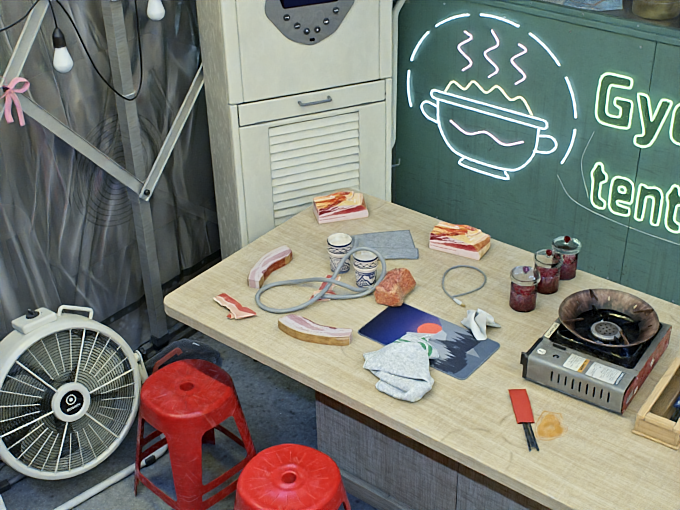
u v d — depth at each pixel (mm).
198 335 4252
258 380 3993
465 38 3966
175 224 5037
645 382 2779
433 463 3144
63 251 4492
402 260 3330
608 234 3944
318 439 3481
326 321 3050
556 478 2479
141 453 3461
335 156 3729
